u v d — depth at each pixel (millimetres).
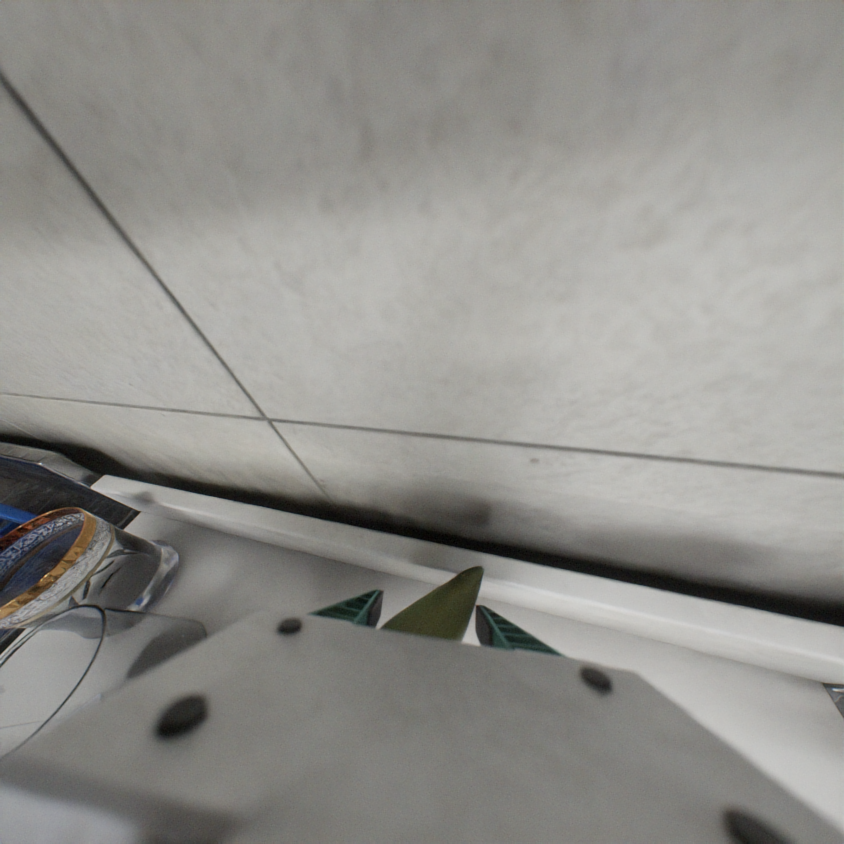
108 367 146
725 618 134
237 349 110
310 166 59
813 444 80
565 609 166
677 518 126
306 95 51
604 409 89
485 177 54
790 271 53
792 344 63
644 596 144
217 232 75
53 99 61
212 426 171
